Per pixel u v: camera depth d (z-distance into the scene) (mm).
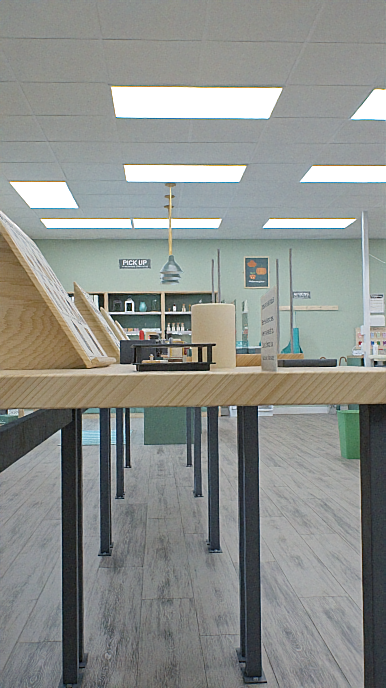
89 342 1257
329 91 4663
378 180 6982
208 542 3123
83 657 1921
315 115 5122
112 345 2289
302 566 2764
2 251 1089
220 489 4410
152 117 5086
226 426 8498
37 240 10172
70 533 1782
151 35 3828
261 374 697
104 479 2978
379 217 8897
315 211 8488
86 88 4564
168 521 3556
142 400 690
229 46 3974
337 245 10420
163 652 1968
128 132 5457
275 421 9094
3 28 3728
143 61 4161
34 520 3612
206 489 4415
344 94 4719
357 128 5424
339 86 4569
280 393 698
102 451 2980
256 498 1811
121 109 4920
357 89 4634
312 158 6227
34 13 3571
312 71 4334
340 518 3579
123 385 689
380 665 736
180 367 798
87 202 7864
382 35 3859
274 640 2043
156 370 795
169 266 6959
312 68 4289
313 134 5558
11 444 1038
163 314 9925
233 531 3335
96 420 9551
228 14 3604
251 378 697
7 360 1085
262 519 3577
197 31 3787
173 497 4172
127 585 2555
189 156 6123
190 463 5393
